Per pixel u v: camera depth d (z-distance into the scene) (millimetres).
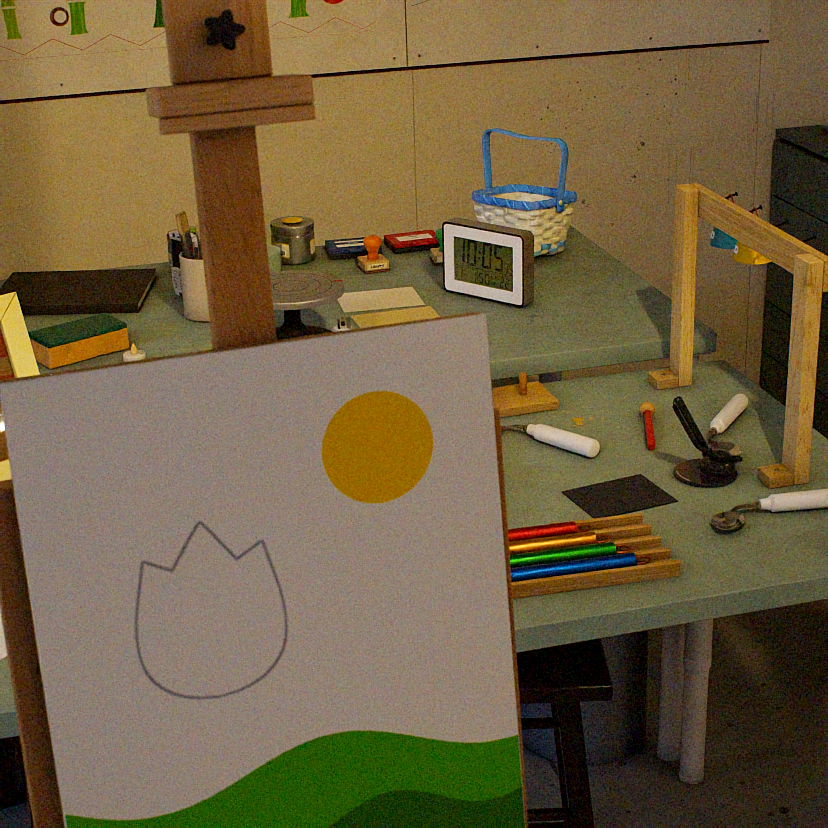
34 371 2398
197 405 1291
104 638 1301
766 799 2980
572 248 3241
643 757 3117
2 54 3739
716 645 3492
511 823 1455
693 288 2601
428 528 1376
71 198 3911
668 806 2971
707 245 4421
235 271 1300
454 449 1370
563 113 4170
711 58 4224
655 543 2123
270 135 3986
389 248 3268
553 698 2210
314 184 4062
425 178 4134
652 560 2090
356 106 4018
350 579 1361
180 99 1203
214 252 1291
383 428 1346
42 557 1273
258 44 1255
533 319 2853
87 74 3808
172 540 1305
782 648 3472
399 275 3109
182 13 1231
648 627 2009
